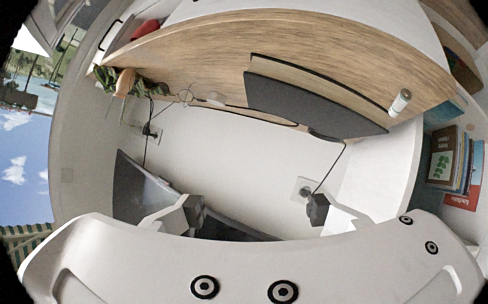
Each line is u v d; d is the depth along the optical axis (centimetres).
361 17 6.8
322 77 14.3
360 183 28.4
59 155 31.4
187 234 42.4
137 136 69.6
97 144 54.6
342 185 40.1
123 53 17.0
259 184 49.0
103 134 57.2
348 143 38.2
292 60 13.7
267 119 45.6
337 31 7.5
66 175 36.0
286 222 45.7
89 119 46.1
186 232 42.6
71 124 36.0
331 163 43.2
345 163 41.9
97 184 57.8
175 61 20.0
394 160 17.4
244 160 50.9
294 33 9.6
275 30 9.9
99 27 28.9
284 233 45.5
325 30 8.0
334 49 9.6
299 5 8.3
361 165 30.8
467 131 12.2
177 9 13.2
